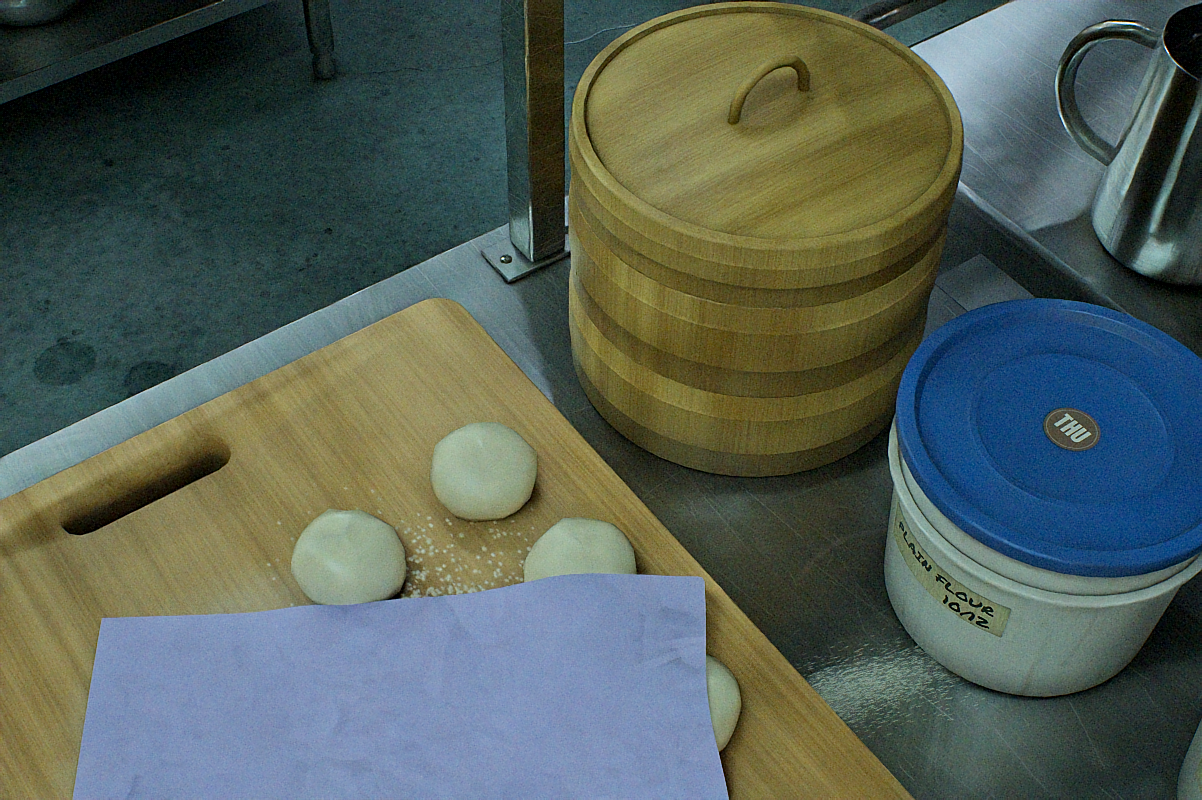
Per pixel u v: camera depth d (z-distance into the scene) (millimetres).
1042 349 741
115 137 2335
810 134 763
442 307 877
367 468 803
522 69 838
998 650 728
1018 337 746
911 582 748
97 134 2339
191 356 2051
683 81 790
